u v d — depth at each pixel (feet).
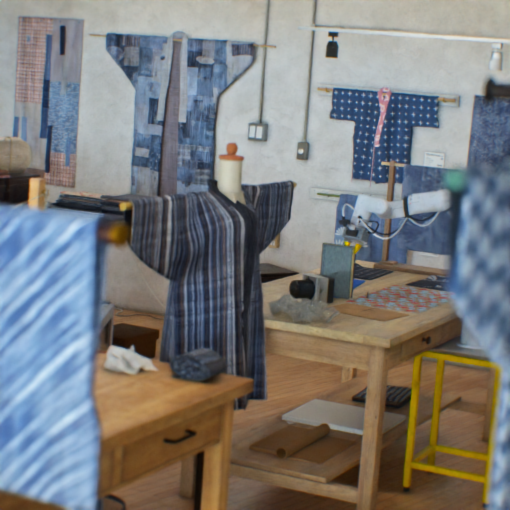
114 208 25.849
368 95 27.951
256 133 29.222
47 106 31.781
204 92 29.632
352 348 17.235
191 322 14.813
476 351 18.973
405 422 20.591
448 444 21.954
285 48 28.935
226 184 15.055
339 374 26.347
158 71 30.151
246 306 15.102
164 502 18.190
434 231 22.198
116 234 6.686
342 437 19.538
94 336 6.908
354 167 28.206
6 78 32.260
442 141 27.562
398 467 20.516
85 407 6.899
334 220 28.794
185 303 14.734
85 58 31.211
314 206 28.972
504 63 26.832
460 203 5.509
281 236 29.386
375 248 28.107
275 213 16.522
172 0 30.054
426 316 18.511
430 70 27.536
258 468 18.003
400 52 27.788
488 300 5.754
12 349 7.022
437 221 22.159
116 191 31.159
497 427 6.393
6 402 7.087
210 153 29.803
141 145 30.448
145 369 13.449
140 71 30.339
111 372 13.277
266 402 23.839
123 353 13.347
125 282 31.275
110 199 26.110
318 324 17.434
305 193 29.038
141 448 11.917
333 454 18.593
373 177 28.048
